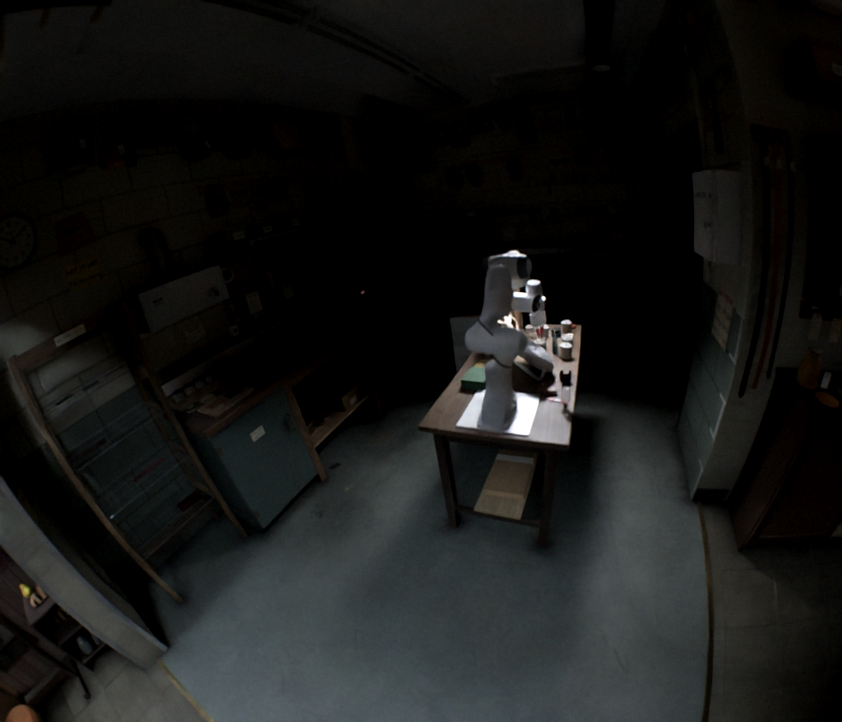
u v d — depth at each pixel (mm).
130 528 1509
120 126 1272
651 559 1298
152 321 1494
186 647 1169
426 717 892
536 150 3325
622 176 3021
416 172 4075
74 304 1273
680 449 1889
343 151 2959
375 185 3680
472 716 869
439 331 4007
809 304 833
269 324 2573
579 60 1989
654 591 1141
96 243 1340
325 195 2930
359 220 3442
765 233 839
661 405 2358
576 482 1919
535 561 1504
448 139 3590
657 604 1077
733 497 1323
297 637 1283
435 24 1471
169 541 1737
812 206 665
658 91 1318
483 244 3647
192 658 1115
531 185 3552
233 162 2076
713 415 1389
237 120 2015
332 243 3148
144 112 1327
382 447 2632
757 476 1104
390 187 3922
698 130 1212
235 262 2213
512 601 1332
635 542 1420
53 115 867
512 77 2339
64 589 762
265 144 2178
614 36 1468
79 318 1308
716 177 955
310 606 1450
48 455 1133
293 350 2322
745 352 1104
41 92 659
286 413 2046
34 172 893
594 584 1291
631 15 1136
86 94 939
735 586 955
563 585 1338
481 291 4467
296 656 1186
